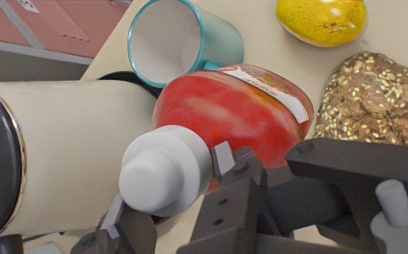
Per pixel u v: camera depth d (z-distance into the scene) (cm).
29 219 34.9
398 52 40.4
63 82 42.6
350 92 39.3
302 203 12.2
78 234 58.1
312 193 12.0
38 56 55.3
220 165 14.6
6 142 32.4
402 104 36.9
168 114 19.3
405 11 40.1
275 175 12.9
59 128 35.9
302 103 30.0
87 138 37.8
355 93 39.0
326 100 40.7
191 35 49.6
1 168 32.4
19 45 54.2
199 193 16.0
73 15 74.4
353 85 39.3
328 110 40.1
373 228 8.8
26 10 63.6
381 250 8.7
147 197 14.6
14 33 55.7
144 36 44.1
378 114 37.5
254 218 9.5
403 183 8.5
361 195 9.9
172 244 51.5
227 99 21.6
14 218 33.7
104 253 11.3
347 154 10.7
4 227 33.5
